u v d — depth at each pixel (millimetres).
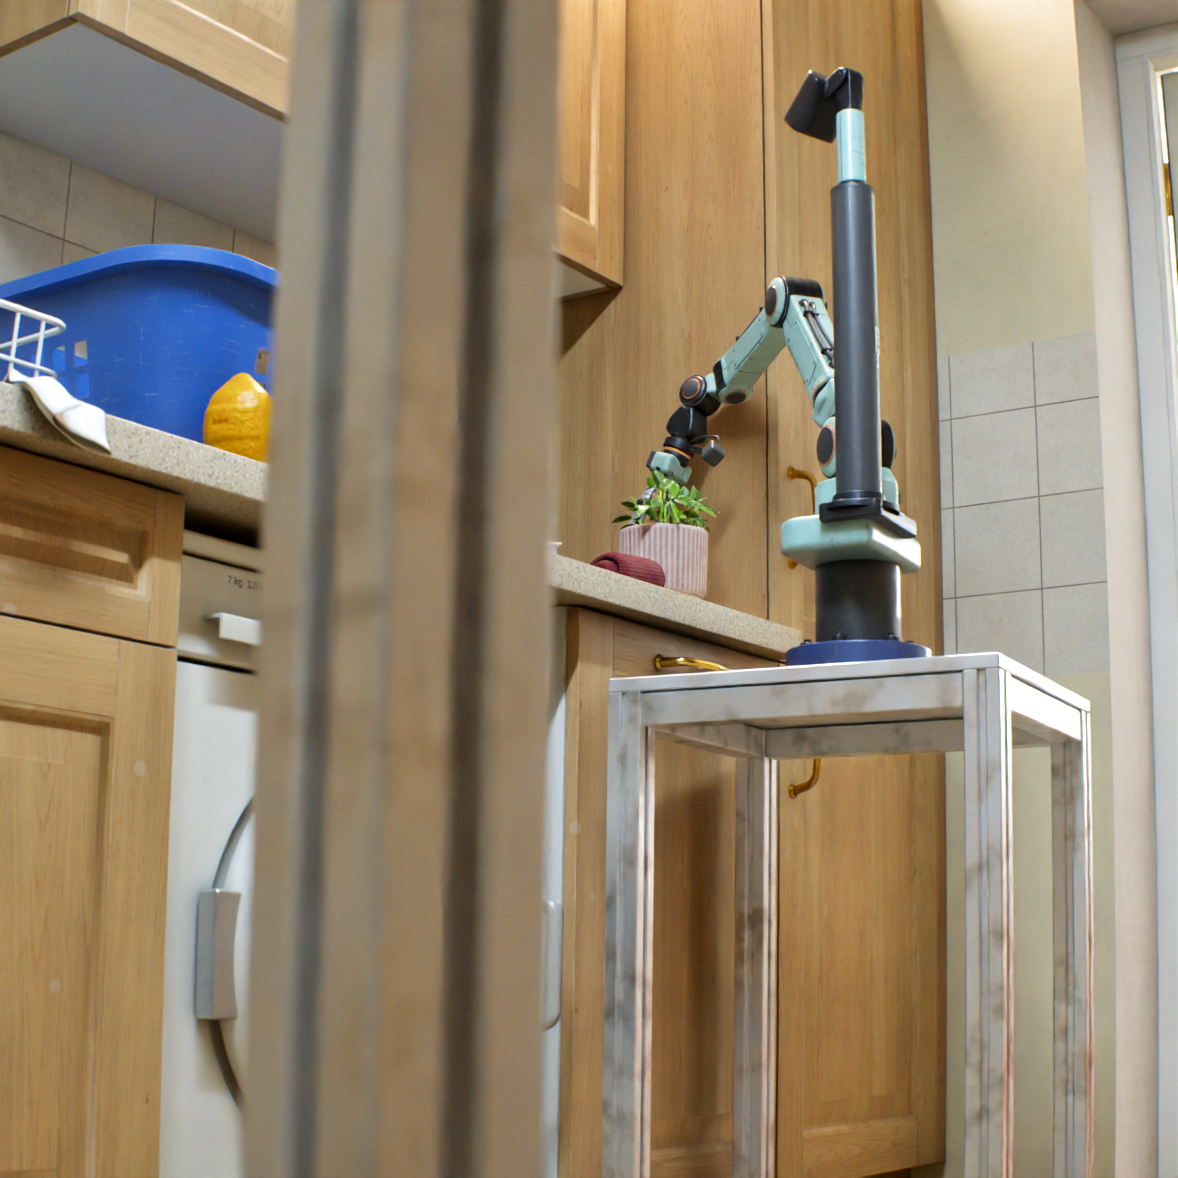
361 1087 316
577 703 2225
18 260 2333
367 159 352
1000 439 3080
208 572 1802
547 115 371
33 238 2355
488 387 354
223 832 1792
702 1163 2351
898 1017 2830
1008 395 3084
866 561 2195
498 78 366
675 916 2353
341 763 331
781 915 2565
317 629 348
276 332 366
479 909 337
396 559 332
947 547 3106
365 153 352
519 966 339
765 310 2471
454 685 346
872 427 2142
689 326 2796
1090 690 2925
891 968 2823
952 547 3101
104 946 1615
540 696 351
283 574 352
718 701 2089
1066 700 2179
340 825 329
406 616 332
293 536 352
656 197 2869
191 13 2165
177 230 2566
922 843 2943
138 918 1649
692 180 2835
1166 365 3139
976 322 3137
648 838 2128
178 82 2196
